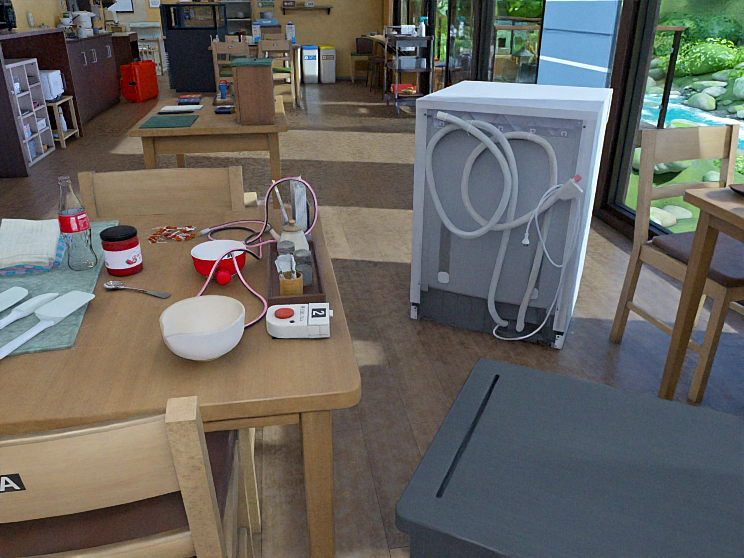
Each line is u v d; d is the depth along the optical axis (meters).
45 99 5.170
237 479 1.105
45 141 5.260
